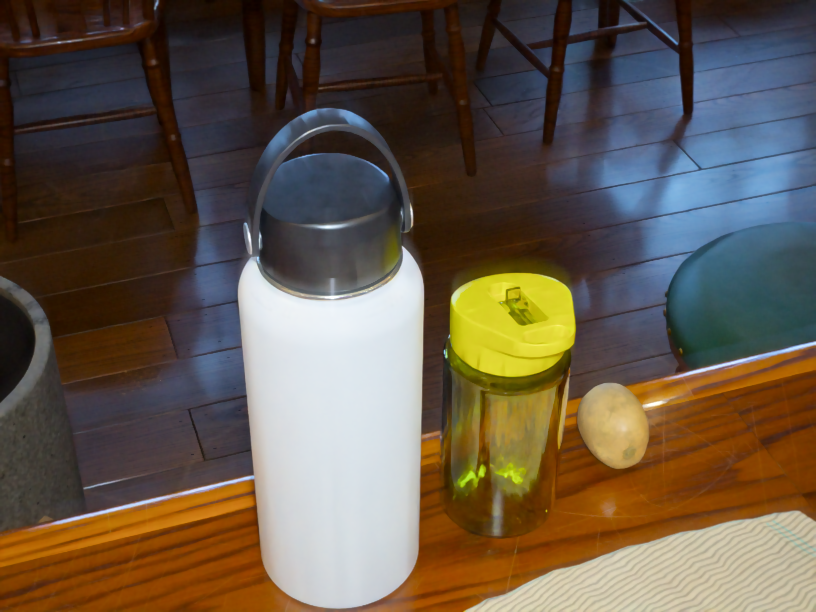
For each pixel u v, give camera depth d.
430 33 3.120
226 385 2.414
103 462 2.257
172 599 0.731
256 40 3.171
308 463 0.657
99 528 0.771
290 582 0.722
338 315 0.608
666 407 0.856
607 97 3.253
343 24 3.553
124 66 3.361
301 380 0.624
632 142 3.088
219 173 2.971
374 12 2.664
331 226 0.585
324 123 0.581
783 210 2.871
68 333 2.527
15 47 2.505
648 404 0.859
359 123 0.590
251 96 3.244
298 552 0.702
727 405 0.858
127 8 2.546
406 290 0.626
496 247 2.756
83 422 2.334
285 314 0.611
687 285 1.426
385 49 3.442
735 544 0.760
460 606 0.729
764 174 2.984
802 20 3.595
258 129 3.122
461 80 2.836
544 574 0.747
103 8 2.533
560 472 0.810
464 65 2.823
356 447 0.651
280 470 0.670
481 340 0.680
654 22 3.225
